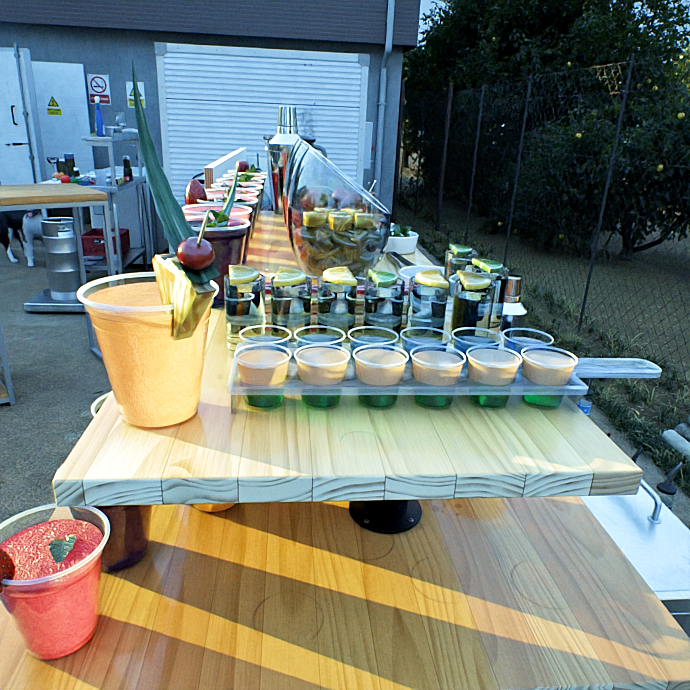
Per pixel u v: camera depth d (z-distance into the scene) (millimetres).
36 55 6840
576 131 6332
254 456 387
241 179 1147
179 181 4105
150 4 6519
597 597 550
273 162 1357
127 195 5217
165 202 364
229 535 611
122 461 375
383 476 373
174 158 4049
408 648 488
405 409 461
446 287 523
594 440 426
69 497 358
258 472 370
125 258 4778
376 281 522
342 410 455
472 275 553
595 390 3180
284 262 926
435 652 485
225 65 3867
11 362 3303
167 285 369
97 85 7007
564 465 392
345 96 4004
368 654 481
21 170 5736
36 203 2633
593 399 3135
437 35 9221
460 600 540
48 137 6982
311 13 6693
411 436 421
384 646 489
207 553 584
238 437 409
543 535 632
